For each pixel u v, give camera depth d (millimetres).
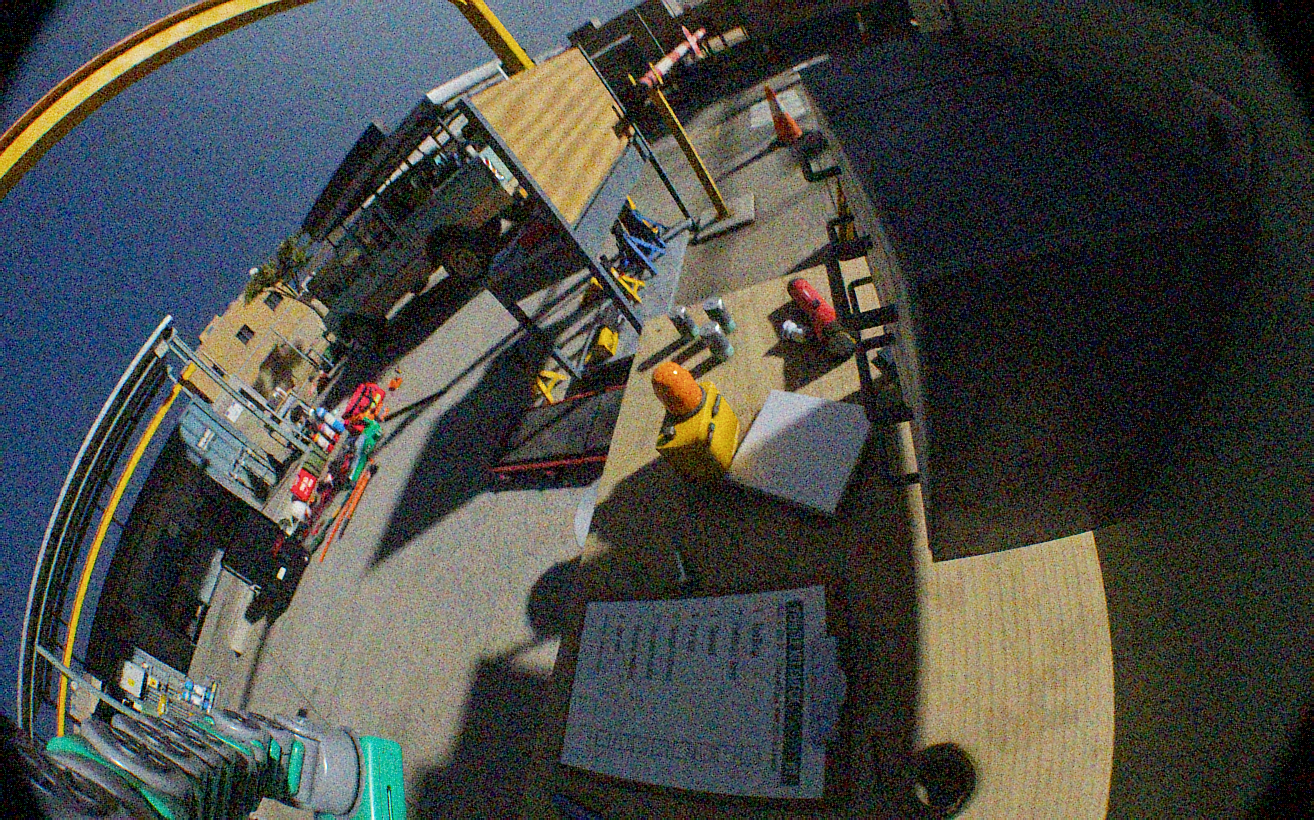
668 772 351
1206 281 54
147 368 3549
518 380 2884
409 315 6984
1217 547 67
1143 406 97
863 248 192
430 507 2536
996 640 278
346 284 5801
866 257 335
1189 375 78
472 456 2613
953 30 191
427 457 2986
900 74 179
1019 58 133
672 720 387
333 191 4365
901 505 408
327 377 9025
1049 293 83
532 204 6098
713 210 2867
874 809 243
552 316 3235
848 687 326
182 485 6188
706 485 561
